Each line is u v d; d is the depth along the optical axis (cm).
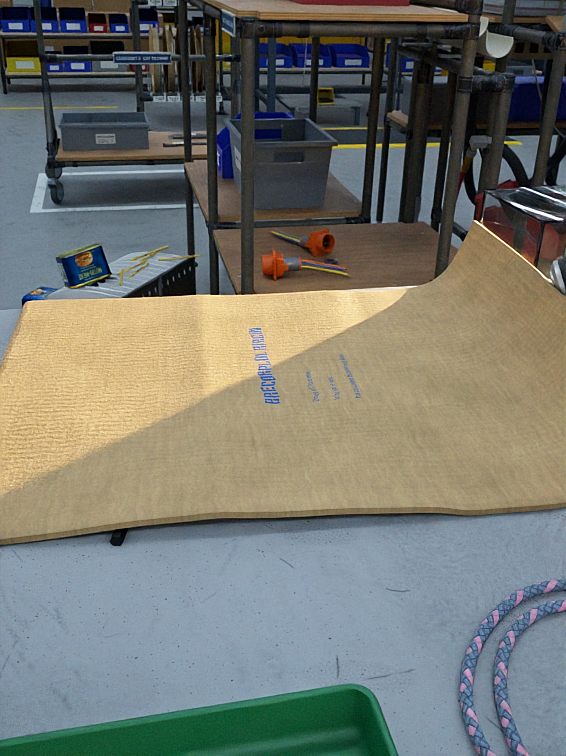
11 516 34.1
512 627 29.1
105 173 423.5
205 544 33.4
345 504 34.7
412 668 27.9
